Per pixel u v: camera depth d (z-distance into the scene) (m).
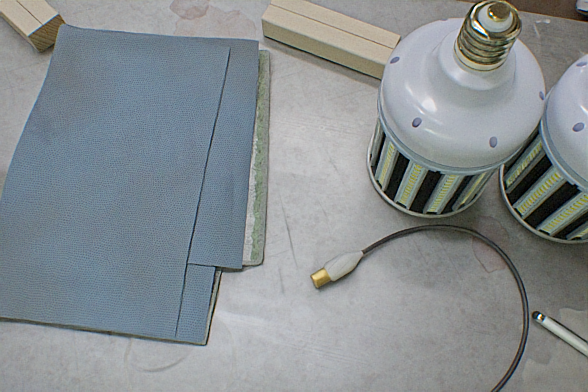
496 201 0.446
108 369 0.400
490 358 0.402
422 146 0.335
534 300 0.417
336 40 0.474
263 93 0.475
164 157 0.440
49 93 0.456
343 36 0.476
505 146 0.328
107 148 0.443
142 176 0.434
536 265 0.427
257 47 0.478
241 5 0.520
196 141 0.445
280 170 0.457
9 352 0.405
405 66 0.339
